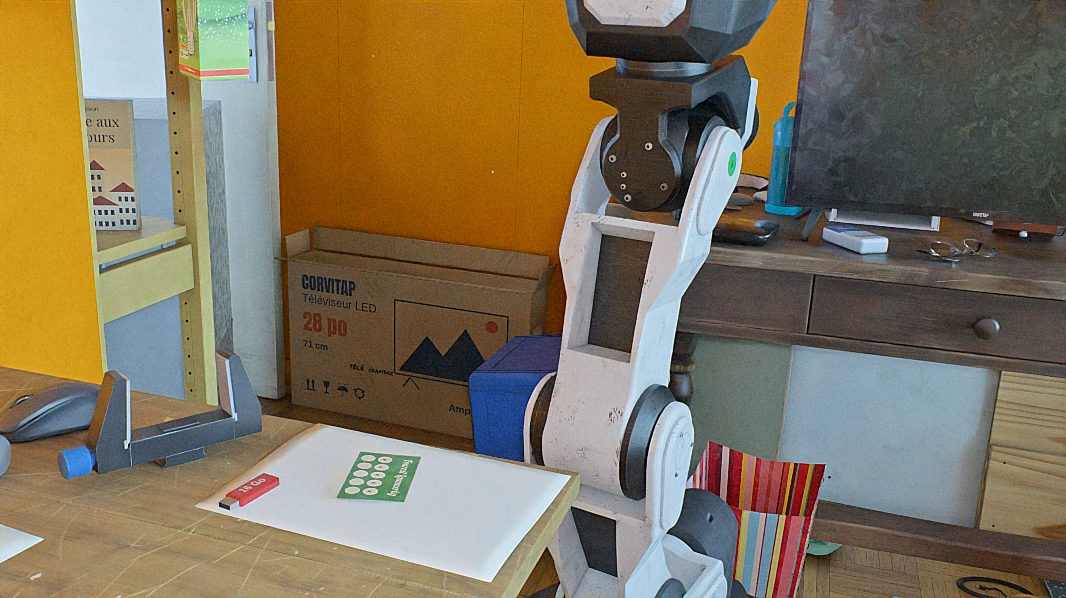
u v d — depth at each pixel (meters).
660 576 1.329
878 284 1.541
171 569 0.663
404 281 2.554
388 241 2.690
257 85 2.548
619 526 1.173
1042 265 1.524
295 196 2.774
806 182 1.660
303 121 2.703
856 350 1.578
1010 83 1.556
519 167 2.515
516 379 2.050
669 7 1.022
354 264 2.738
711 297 1.620
